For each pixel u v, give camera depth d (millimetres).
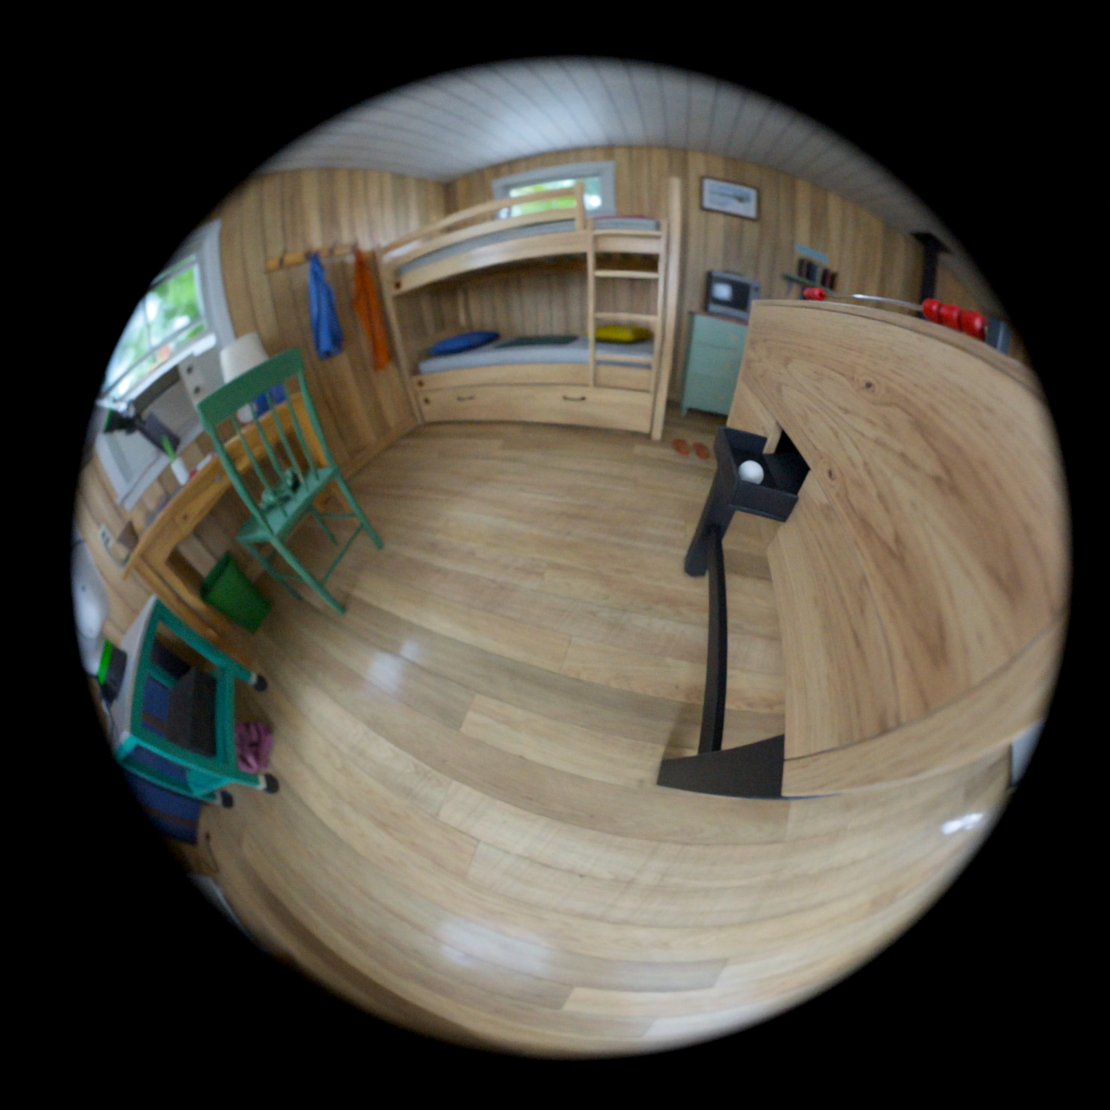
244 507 899
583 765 615
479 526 1213
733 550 1077
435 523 1242
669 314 1116
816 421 223
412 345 1681
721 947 193
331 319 926
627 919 316
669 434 1785
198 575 640
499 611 932
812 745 148
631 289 1667
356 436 1585
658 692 736
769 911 239
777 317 284
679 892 355
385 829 450
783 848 372
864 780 81
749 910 263
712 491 750
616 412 1663
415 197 852
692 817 497
